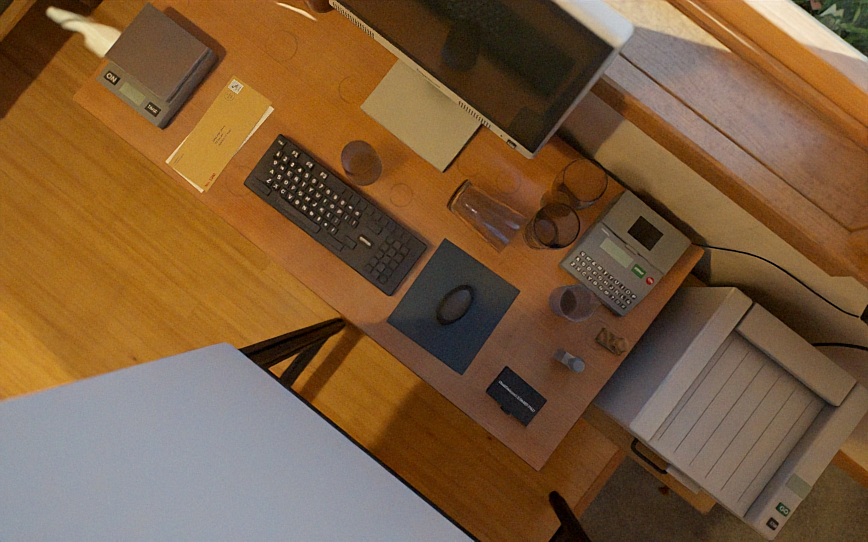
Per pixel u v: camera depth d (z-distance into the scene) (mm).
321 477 566
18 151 1651
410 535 594
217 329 1625
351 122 908
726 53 628
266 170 885
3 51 1667
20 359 1618
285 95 910
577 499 1602
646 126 701
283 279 1633
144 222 1641
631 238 841
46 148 1652
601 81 639
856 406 822
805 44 575
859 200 619
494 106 715
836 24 1665
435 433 1611
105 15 1675
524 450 880
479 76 675
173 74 866
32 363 1617
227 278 1633
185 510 375
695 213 851
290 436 602
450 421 1613
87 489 330
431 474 1604
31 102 1659
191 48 868
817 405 849
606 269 850
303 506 490
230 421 535
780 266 809
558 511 1482
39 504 297
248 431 543
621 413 870
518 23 533
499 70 631
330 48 915
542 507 1600
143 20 870
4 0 1385
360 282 894
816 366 825
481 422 883
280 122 908
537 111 651
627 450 1019
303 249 897
